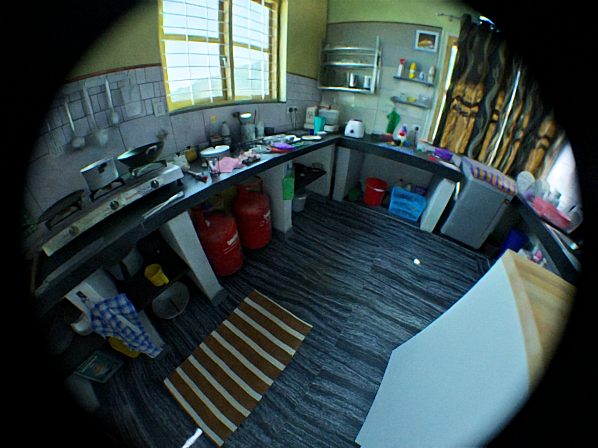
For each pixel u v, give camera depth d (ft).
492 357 0.775
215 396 2.294
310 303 3.981
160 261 2.951
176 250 2.974
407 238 5.868
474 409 0.625
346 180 7.027
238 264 4.216
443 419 0.819
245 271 4.613
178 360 2.681
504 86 2.973
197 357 2.795
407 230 6.231
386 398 2.005
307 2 3.717
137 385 2.060
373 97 6.263
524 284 0.781
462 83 3.912
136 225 1.740
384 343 3.198
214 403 2.192
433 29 3.321
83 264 1.204
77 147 1.510
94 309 1.361
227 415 2.065
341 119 7.611
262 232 4.652
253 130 4.494
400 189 6.915
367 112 6.792
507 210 5.107
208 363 2.750
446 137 5.402
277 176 4.379
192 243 2.732
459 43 2.976
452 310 1.738
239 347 3.090
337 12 4.518
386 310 3.808
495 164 4.450
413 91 5.246
